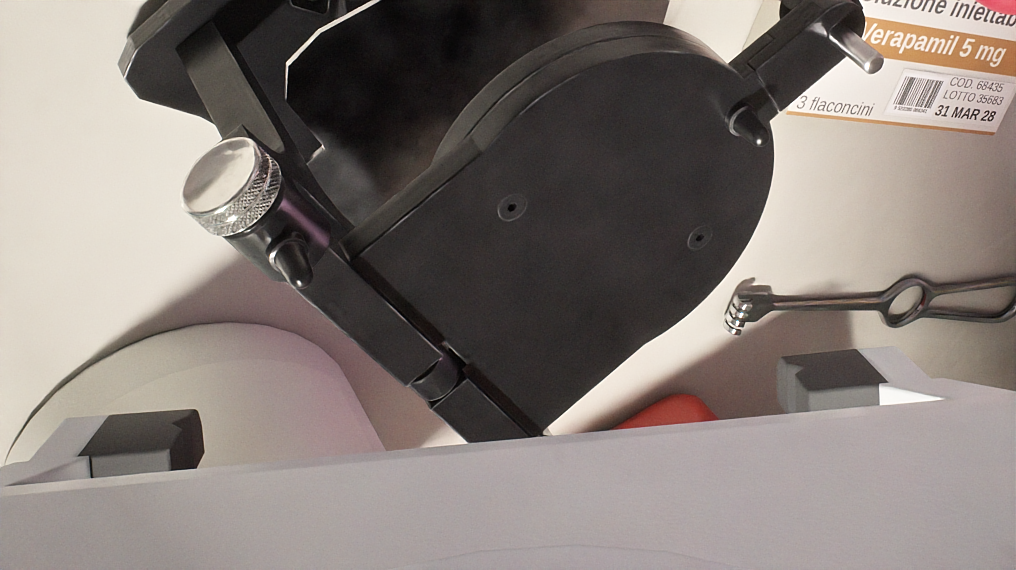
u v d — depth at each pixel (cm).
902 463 11.4
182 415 16.5
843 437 12.0
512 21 33.9
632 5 35.5
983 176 56.6
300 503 11.2
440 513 10.9
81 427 16.2
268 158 25.9
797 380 16.8
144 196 38.2
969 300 60.4
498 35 33.9
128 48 34.9
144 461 15.4
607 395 51.6
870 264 55.7
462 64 33.8
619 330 32.8
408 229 28.2
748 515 10.6
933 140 54.0
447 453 12.1
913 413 12.5
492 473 11.6
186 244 39.6
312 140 38.3
